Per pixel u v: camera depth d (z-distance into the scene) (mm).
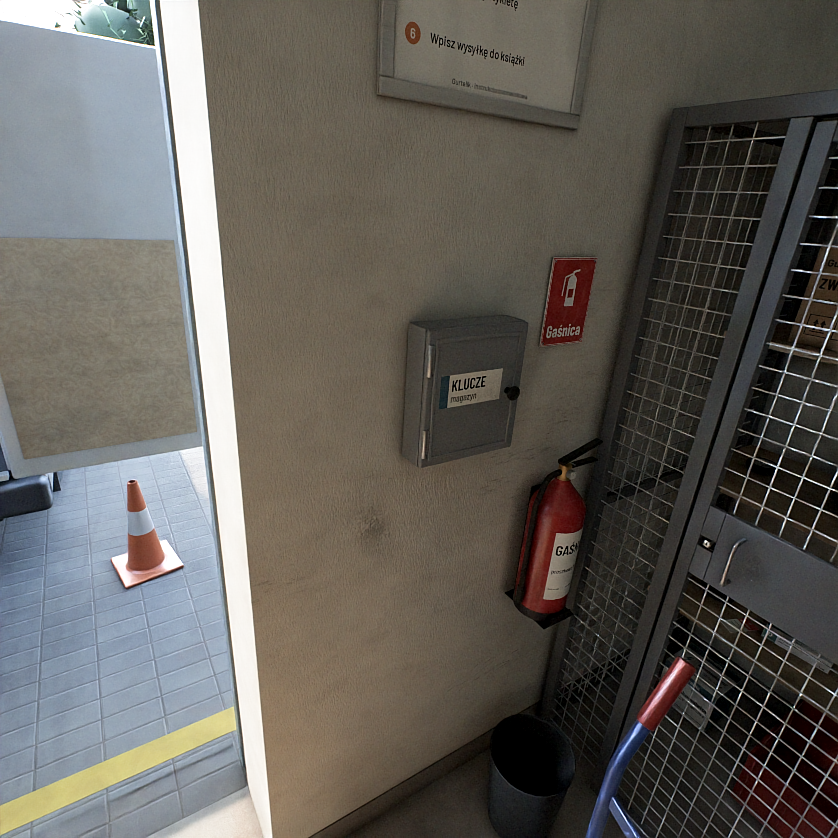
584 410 1449
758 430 1964
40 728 1860
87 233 2155
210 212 818
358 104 833
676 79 1174
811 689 1545
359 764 1506
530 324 1216
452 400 1069
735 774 1854
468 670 1629
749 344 1112
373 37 808
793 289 1745
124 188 2165
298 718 1295
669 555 1364
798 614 1117
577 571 1660
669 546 1359
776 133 1331
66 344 2256
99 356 2340
